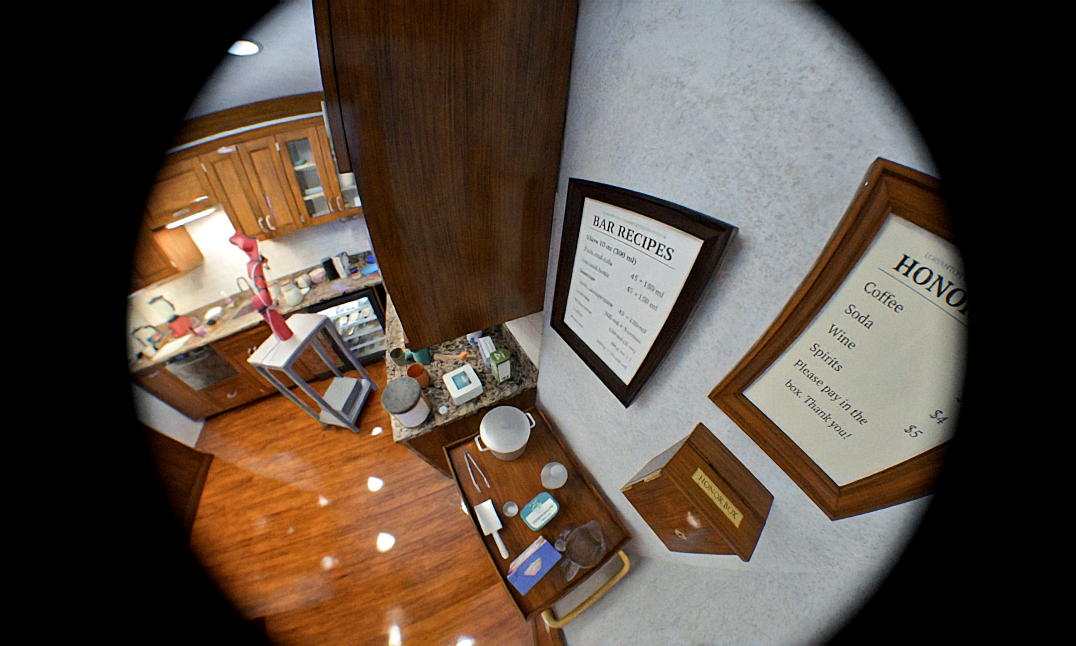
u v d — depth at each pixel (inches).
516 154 13.08
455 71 7.59
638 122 8.97
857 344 3.76
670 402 13.65
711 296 9.49
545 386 33.48
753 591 6.56
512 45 7.71
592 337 18.11
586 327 18.43
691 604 9.15
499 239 16.97
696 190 8.25
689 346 11.43
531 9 6.36
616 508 25.10
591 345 18.57
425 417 27.26
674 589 12.07
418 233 12.98
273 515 25.64
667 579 14.11
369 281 55.65
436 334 19.03
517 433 26.35
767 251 6.51
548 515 21.86
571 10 6.99
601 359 17.89
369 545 30.51
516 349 37.82
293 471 36.13
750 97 4.42
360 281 55.37
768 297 7.00
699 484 8.54
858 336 3.71
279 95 20.32
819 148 3.45
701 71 5.21
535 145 13.26
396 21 4.39
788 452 6.10
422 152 9.89
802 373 5.69
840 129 2.63
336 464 42.53
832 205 3.83
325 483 37.58
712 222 7.05
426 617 22.34
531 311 24.53
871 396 3.37
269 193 29.43
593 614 14.91
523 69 9.07
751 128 5.03
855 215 2.82
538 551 15.50
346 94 5.60
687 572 13.17
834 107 2.44
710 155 6.95
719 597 8.06
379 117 7.30
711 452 9.93
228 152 17.38
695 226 8.03
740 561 9.09
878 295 2.98
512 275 20.03
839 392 4.41
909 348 2.28
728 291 8.62
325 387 60.13
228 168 19.17
